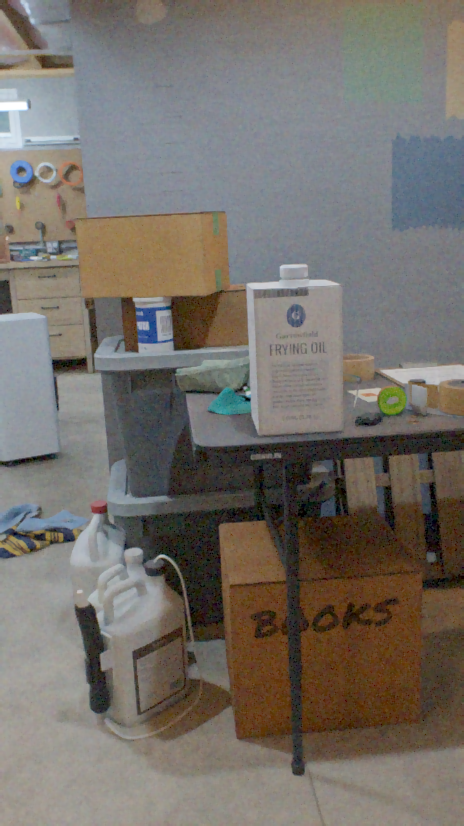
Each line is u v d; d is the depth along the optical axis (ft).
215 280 6.177
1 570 8.115
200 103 6.925
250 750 5.121
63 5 12.432
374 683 5.220
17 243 20.795
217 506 6.370
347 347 7.592
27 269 19.009
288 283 4.163
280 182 7.157
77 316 19.399
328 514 7.991
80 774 4.965
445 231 7.420
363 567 5.115
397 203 7.310
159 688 5.512
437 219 7.384
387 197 7.288
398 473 7.267
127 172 7.000
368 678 5.207
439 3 6.929
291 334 4.156
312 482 6.699
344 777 4.830
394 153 7.198
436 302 7.576
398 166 7.230
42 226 20.560
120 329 7.327
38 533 8.905
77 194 20.580
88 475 11.247
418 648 5.185
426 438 4.266
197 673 6.048
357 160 7.180
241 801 4.666
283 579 4.995
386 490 7.993
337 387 4.242
